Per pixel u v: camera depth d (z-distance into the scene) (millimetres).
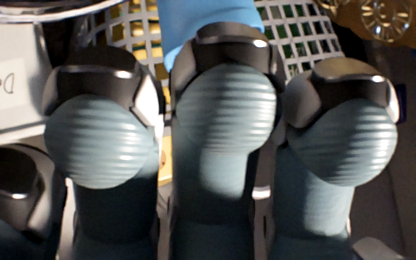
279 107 53
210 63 50
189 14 255
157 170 74
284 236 83
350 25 172
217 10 255
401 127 725
